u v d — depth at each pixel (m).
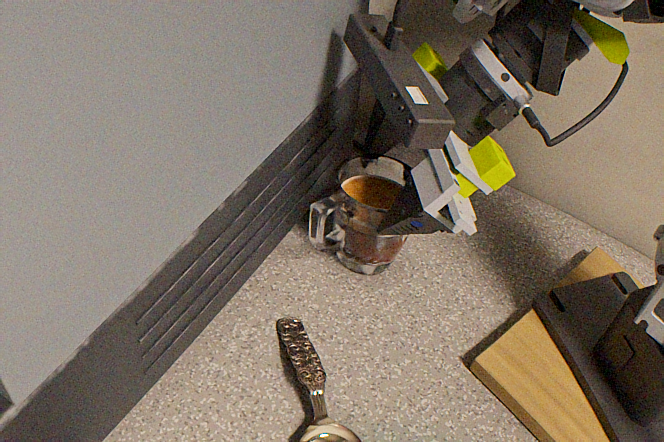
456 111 0.343
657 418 0.300
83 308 0.330
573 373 0.364
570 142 0.423
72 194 0.276
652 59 0.304
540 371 0.375
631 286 0.376
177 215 0.354
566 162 0.440
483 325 0.431
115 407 0.423
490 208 0.500
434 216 0.357
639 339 0.300
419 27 0.475
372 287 0.483
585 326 0.373
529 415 0.362
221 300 0.469
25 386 0.327
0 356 0.298
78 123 0.254
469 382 0.407
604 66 0.347
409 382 0.423
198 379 0.475
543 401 0.362
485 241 0.479
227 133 0.350
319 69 0.403
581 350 0.363
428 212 0.356
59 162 0.258
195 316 0.446
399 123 0.325
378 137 0.445
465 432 0.386
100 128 0.266
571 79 0.383
